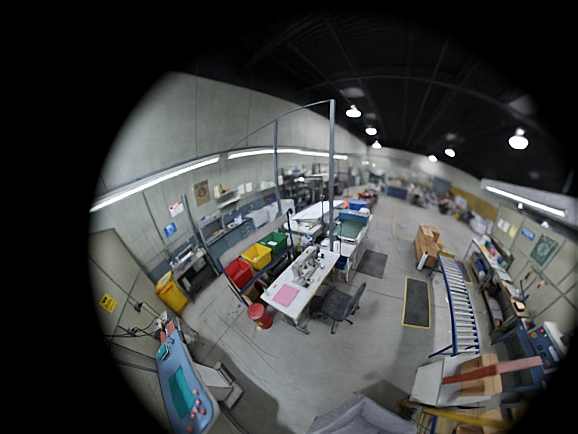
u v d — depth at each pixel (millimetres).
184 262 1589
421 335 1566
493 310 1191
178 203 1171
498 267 1453
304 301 1392
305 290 1519
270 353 1345
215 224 2463
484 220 5963
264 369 1093
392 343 1553
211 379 435
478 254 2706
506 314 895
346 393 939
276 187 1998
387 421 309
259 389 785
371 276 2751
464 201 7730
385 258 3228
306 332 1691
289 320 1629
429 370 785
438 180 12169
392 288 2469
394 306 2124
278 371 1126
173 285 1094
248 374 932
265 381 930
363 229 2872
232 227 2714
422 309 1982
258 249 2205
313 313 2036
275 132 1361
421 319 1813
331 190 1624
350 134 8439
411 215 6125
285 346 1496
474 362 394
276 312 1975
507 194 879
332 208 1776
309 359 1374
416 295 2265
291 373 1143
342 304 1694
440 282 2485
